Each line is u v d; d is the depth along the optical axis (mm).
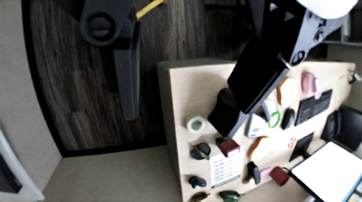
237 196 562
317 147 807
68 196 646
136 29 51
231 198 555
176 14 964
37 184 607
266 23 62
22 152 564
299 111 536
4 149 278
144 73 1056
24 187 339
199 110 413
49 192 638
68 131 1040
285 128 519
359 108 1023
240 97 86
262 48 67
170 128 722
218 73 389
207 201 596
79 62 905
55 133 975
